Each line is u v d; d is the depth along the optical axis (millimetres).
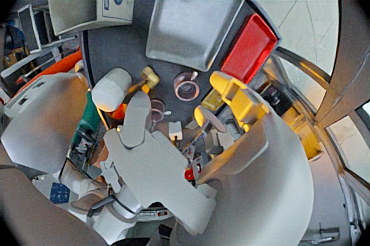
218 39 147
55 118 84
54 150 77
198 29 135
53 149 74
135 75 203
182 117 369
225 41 159
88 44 100
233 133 1842
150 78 193
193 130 463
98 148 527
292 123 700
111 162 104
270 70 682
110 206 65
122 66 175
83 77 185
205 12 105
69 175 108
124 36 121
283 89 711
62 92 99
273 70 596
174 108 324
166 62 193
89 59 126
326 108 144
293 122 688
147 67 176
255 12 90
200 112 126
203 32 140
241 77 236
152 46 151
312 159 438
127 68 183
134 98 55
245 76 229
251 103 54
